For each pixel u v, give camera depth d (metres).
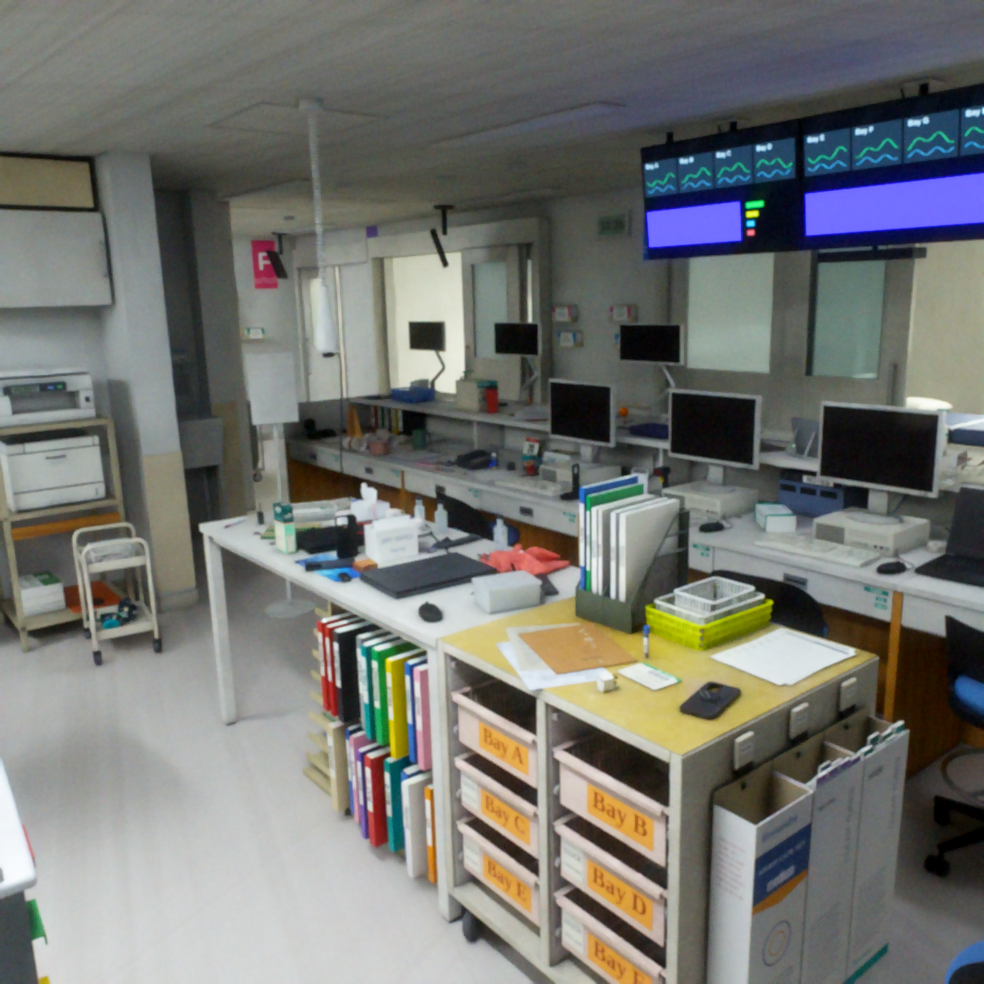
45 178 4.796
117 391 5.307
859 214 3.841
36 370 4.693
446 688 2.417
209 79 3.290
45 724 3.954
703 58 3.186
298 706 4.061
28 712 4.076
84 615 4.900
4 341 5.061
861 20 2.779
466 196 7.437
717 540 3.638
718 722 1.893
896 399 5.597
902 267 5.438
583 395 4.693
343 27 2.704
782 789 1.939
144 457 5.124
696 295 6.745
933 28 2.889
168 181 6.016
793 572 3.387
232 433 6.913
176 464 5.245
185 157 5.041
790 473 3.997
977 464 3.411
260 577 5.968
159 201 6.511
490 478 4.927
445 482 5.117
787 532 3.727
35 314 5.137
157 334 5.073
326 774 3.435
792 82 3.600
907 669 3.172
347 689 2.908
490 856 2.408
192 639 4.904
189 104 3.696
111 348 5.264
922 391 9.206
